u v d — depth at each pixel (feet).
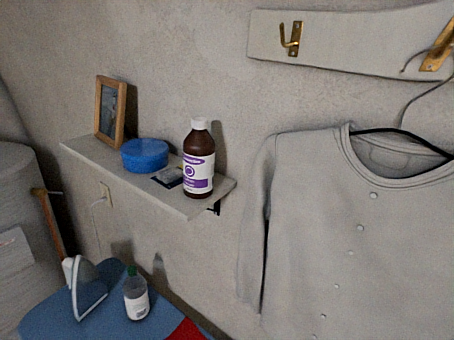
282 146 1.626
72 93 3.424
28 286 4.260
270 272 2.079
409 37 1.200
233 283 2.777
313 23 1.400
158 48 2.222
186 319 3.169
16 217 3.766
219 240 2.660
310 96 1.608
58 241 4.444
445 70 1.178
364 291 1.683
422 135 1.338
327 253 1.729
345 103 1.502
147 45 2.288
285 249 1.941
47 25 3.158
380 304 1.625
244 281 2.363
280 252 1.962
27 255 3.981
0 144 4.259
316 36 1.414
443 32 1.147
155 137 2.688
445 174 1.183
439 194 1.231
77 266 2.803
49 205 4.473
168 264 3.505
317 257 1.759
